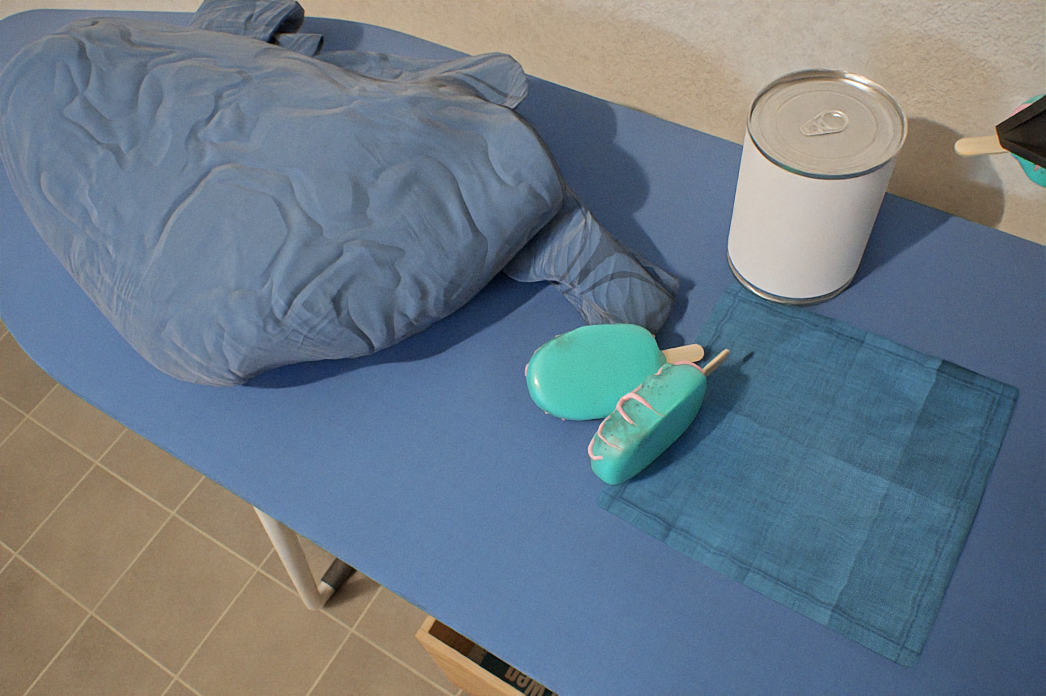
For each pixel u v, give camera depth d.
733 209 0.520
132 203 0.491
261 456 0.507
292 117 0.499
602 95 0.731
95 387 0.545
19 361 1.710
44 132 0.499
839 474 0.465
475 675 1.056
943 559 0.437
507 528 0.468
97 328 0.571
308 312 0.465
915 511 0.451
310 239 0.468
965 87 0.551
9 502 1.540
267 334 0.465
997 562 0.434
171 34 0.542
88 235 0.500
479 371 0.524
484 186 0.495
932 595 0.428
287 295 0.462
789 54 0.603
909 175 0.627
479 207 0.492
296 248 0.466
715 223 0.568
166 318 0.477
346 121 0.490
